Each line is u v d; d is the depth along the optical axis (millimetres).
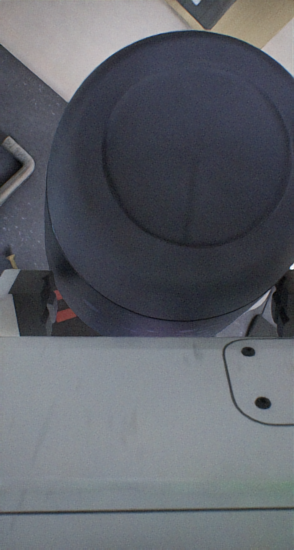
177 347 102
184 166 101
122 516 73
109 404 89
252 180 101
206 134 102
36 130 473
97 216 97
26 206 448
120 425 85
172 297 102
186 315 114
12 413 87
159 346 103
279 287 149
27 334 147
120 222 97
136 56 100
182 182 101
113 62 100
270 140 102
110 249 98
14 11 442
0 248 427
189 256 98
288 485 75
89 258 104
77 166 98
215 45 101
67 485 76
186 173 101
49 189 112
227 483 75
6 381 94
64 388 93
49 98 488
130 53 100
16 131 462
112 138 100
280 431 83
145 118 101
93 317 160
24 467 78
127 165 100
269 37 340
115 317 136
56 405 89
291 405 88
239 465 77
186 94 102
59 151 101
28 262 436
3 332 140
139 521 72
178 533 70
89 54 441
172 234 99
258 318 541
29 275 149
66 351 102
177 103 102
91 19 411
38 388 93
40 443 82
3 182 443
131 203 99
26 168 445
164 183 100
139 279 100
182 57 101
